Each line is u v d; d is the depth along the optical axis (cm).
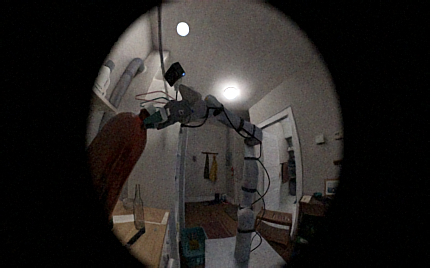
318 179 58.9
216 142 334.2
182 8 40.6
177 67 20.0
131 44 37.1
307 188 71.3
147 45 60.7
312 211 43.3
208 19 55.7
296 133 100.3
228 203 249.7
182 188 116.0
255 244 35.1
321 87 55.8
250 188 37.8
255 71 119.5
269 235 79.0
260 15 43.1
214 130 342.4
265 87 148.1
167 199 55.3
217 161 318.3
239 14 47.8
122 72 41.7
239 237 30.6
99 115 28.4
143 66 62.5
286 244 54.0
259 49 83.2
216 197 254.4
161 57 34.5
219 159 323.3
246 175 40.1
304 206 54.4
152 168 56.3
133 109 57.2
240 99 195.1
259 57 94.6
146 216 35.5
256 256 25.8
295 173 218.8
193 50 93.0
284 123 280.0
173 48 85.1
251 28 60.1
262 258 23.3
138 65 53.5
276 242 70.7
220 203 251.8
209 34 73.1
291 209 139.7
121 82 40.6
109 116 34.8
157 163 58.9
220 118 38.6
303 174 82.2
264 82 137.1
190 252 70.9
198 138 309.3
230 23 59.0
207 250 34.1
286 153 261.4
